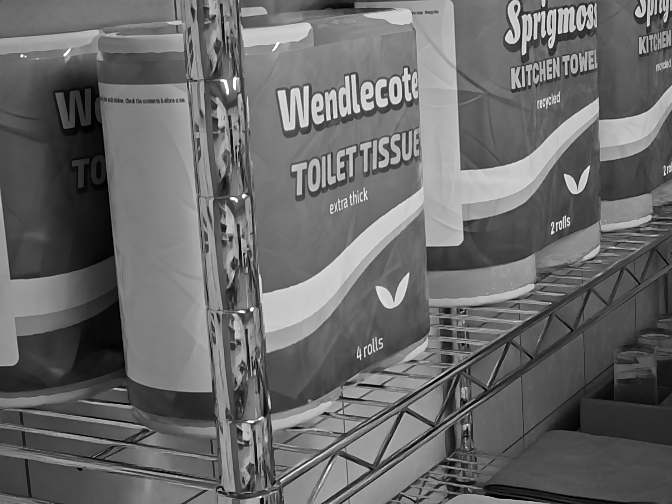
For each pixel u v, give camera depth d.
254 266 0.606
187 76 0.593
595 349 2.283
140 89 0.662
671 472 1.552
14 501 0.710
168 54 0.654
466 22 0.879
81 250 0.756
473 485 1.821
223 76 0.584
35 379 0.756
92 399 0.774
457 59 0.883
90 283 0.762
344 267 0.730
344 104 0.723
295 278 0.689
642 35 1.112
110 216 0.771
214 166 0.591
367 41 0.740
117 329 0.781
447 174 0.898
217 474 1.375
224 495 0.624
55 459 0.689
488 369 1.921
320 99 0.698
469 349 1.789
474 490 1.824
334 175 0.715
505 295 0.925
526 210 0.928
